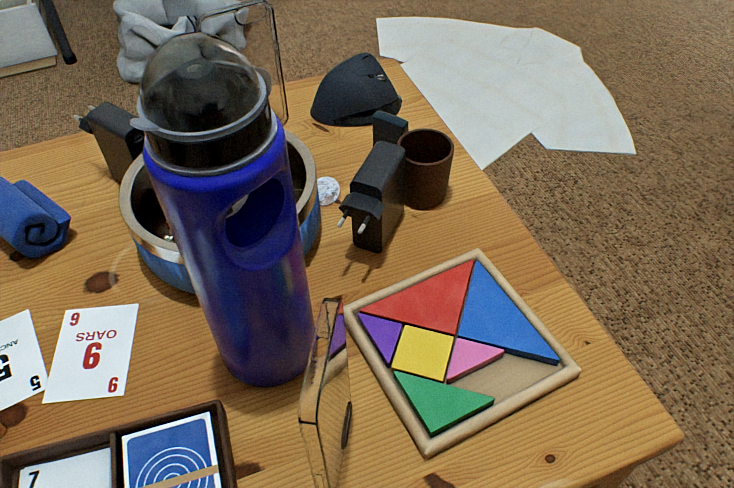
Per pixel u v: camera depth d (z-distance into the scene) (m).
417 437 0.424
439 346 0.470
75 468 0.419
